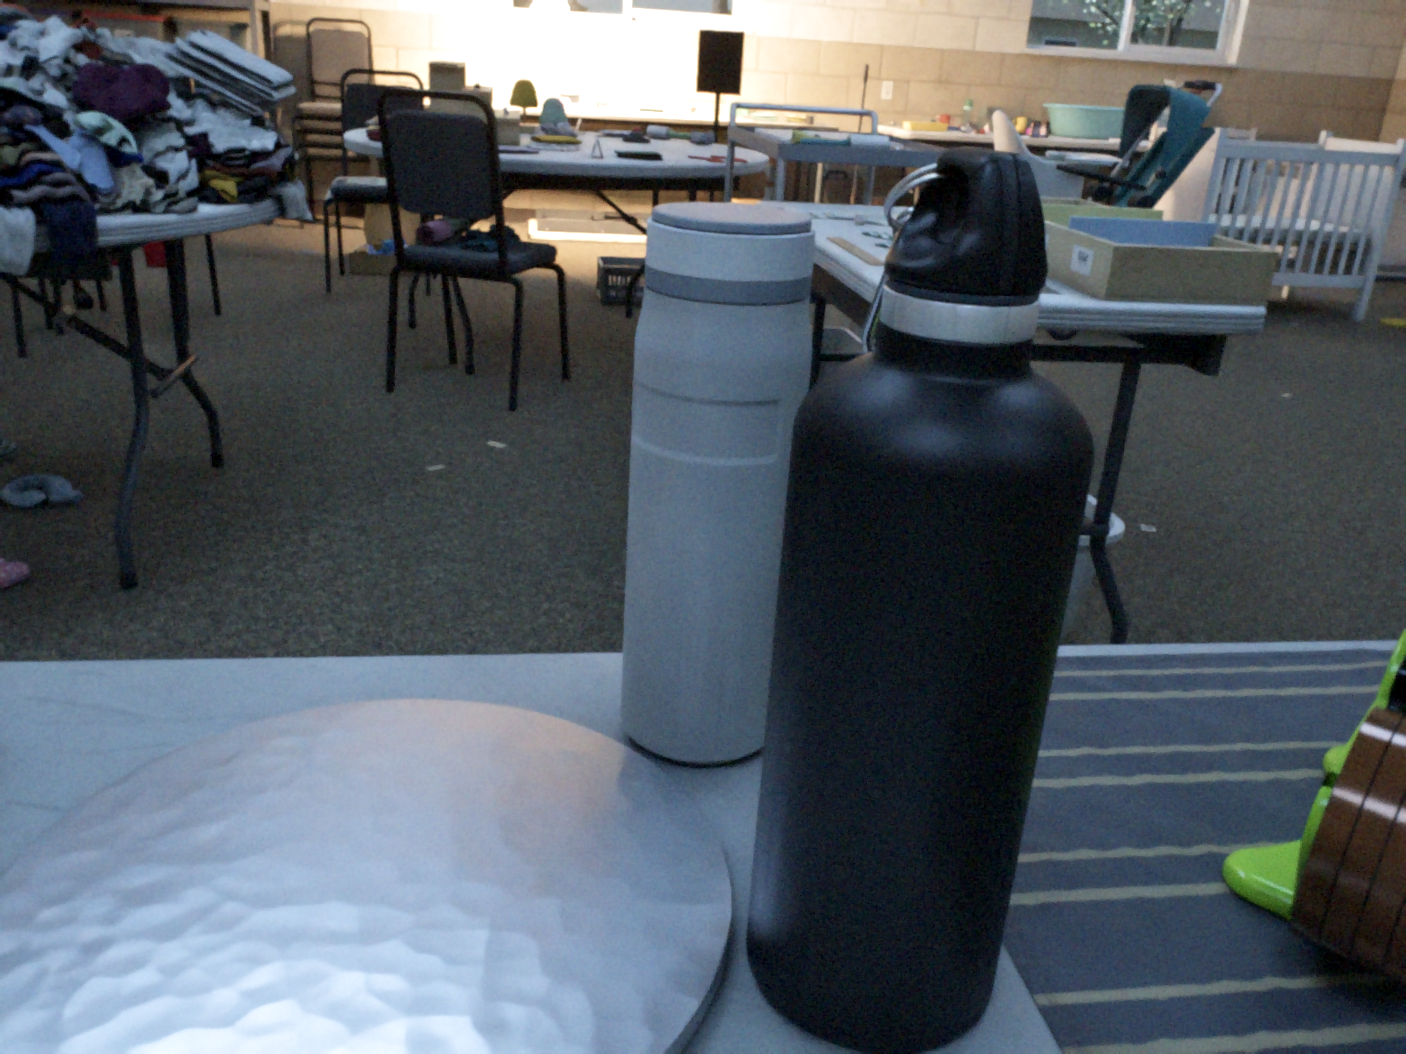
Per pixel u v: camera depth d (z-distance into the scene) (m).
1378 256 5.915
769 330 0.466
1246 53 7.827
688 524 0.491
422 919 0.420
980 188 0.310
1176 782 0.549
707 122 6.749
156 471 2.945
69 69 2.290
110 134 1.956
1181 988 0.423
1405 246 7.380
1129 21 7.744
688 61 7.340
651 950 0.412
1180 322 1.795
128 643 2.116
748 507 0.489
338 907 0.423
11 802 0.484
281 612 2.266
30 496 2.675
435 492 2.925
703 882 0.448
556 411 3.650
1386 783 0.390
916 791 0.347
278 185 2.352
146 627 2.177
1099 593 2.587
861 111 3.636
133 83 2.144
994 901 0.377
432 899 0.430
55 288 4.119
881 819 0.352
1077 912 0.458
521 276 5.801
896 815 0.351
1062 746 0.573
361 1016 0.376
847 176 7.749
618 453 3.300
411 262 3.601
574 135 4.399
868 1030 0.381
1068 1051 0.392
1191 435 3.830
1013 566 0.323
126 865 0.437
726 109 7.371
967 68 7.601
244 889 0.429
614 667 0.622
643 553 0.509
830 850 0.364
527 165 3.554
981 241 0.311
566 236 6.961
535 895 0.435
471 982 0.393
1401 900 0.379
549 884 0.441
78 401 3.450
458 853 0.455
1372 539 3.014
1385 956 0.397
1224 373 4.716
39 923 0.406
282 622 2.228
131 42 2.441
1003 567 0.322
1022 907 0.459
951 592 0.323
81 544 2.506
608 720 0.572
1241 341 5.356
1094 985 0.422
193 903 0.420
